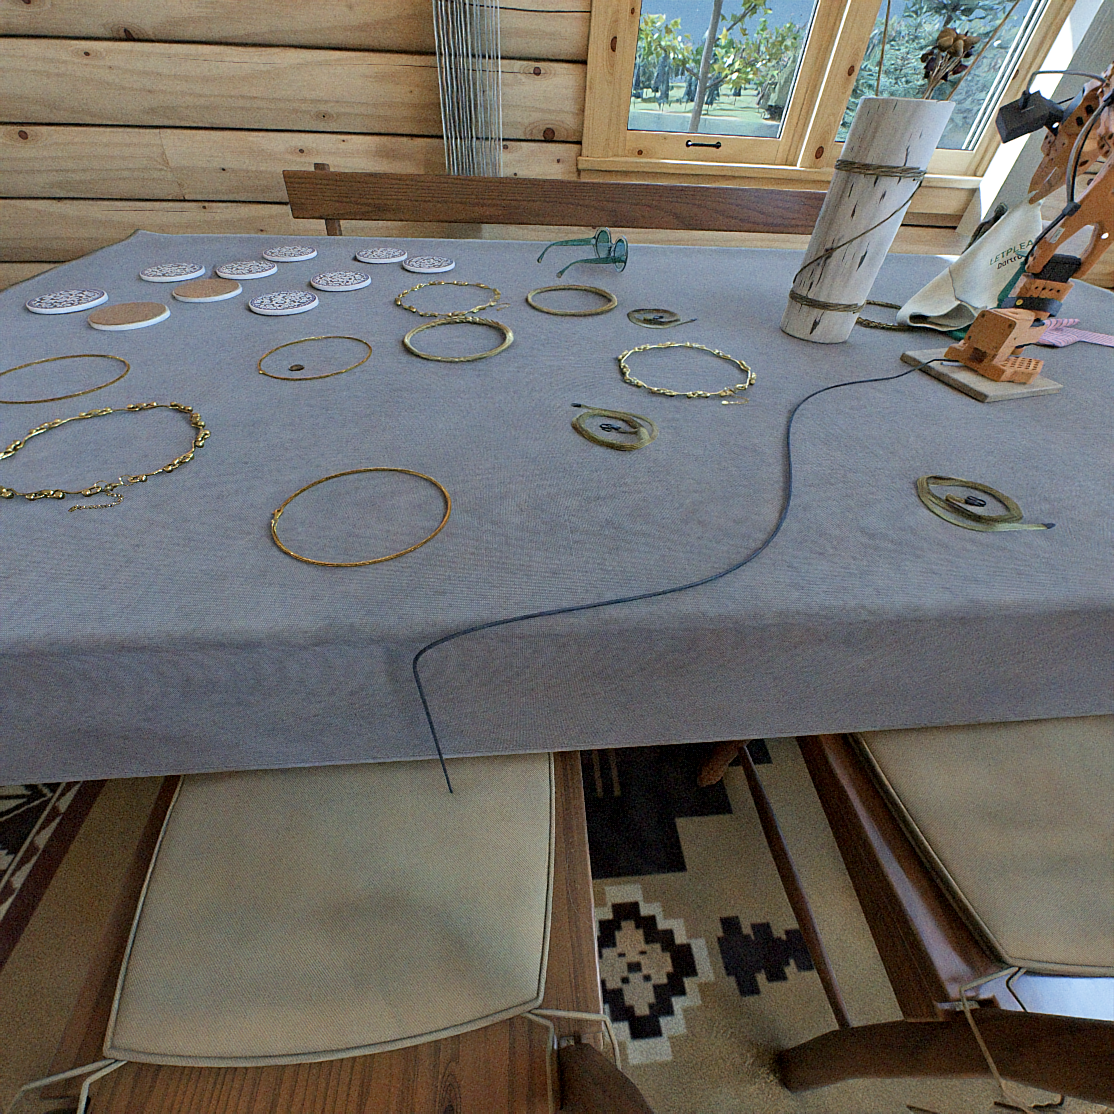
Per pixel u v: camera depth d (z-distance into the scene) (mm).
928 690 439
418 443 477
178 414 499
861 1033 524
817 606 334
